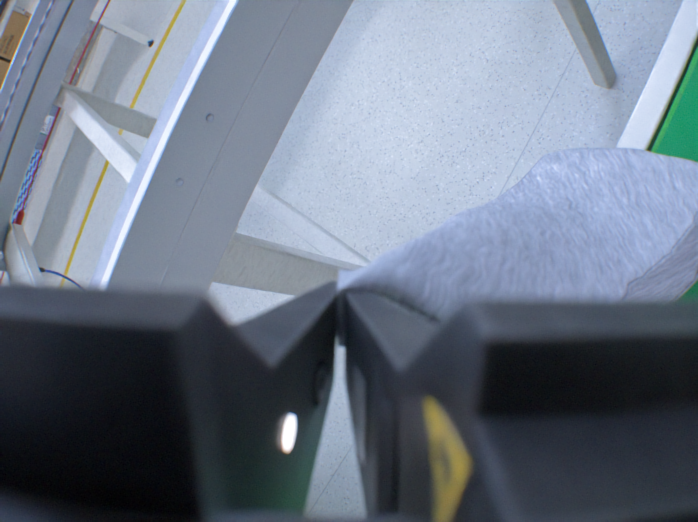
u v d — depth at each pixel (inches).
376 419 2.62
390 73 52.71
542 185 8.37
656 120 8.07
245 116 19.74
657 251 6.15
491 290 4.37
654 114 8.11
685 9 7.87
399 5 53.64
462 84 47.05
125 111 50.98
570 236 6.33
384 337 2.66
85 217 94.24
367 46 55.45
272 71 19.52
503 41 44.99
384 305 3.43
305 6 18.94
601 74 36.21
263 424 2.09
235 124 19.66
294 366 2.59
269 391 2.16
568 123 40.06
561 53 41.23
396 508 2.25
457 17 48.62
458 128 46.56
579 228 6.73
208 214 20.85
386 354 2.43
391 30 53.70
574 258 5.64
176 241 20.39
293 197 58.29
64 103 43.53
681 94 7.64
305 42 19.82
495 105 44.55
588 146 38.73
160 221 19.43
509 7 45.09
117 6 109.15
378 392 2.56
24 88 41.37
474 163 44.97
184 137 18.39
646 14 36.68
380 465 2.53
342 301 3.87
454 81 47.65
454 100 47.32
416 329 2.83
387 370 2.41
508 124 43.48
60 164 110.13
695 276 7.09
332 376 3.84
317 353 3.18
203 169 19.64
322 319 3.27
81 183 98.89
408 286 3.98
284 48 19.33
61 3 39.80
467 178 45.16
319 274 29.42
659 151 7.78
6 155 43.28
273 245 27.13
